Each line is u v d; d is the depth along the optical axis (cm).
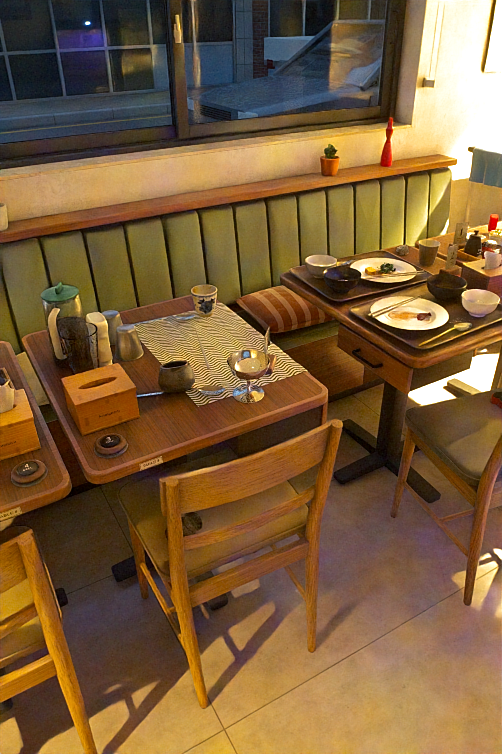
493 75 272.3
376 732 141.6
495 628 165.1
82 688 151.9
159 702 148.7
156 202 212.1
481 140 288.3
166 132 225.1
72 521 202.5
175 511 107.7
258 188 226.7
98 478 115.3
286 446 111.9
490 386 271.0
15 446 118.9
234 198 220.5
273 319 216.5
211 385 140.1
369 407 258.1
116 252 207.2
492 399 180.3
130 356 152.0
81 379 129.4
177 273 221.8
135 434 125.8
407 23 247.4
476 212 311.6
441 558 186.7
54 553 190.5
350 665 156.5
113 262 207.7
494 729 141.5
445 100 265.0
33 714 146.2
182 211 217.7
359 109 260.0
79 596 176.3
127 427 127.9
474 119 279.4
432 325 162.3
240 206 225.9
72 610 172.1
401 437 239.8
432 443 166.5
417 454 230.5
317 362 238.0
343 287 181.5
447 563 185.0
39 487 112.0
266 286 244.0
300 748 138.8
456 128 276.3
